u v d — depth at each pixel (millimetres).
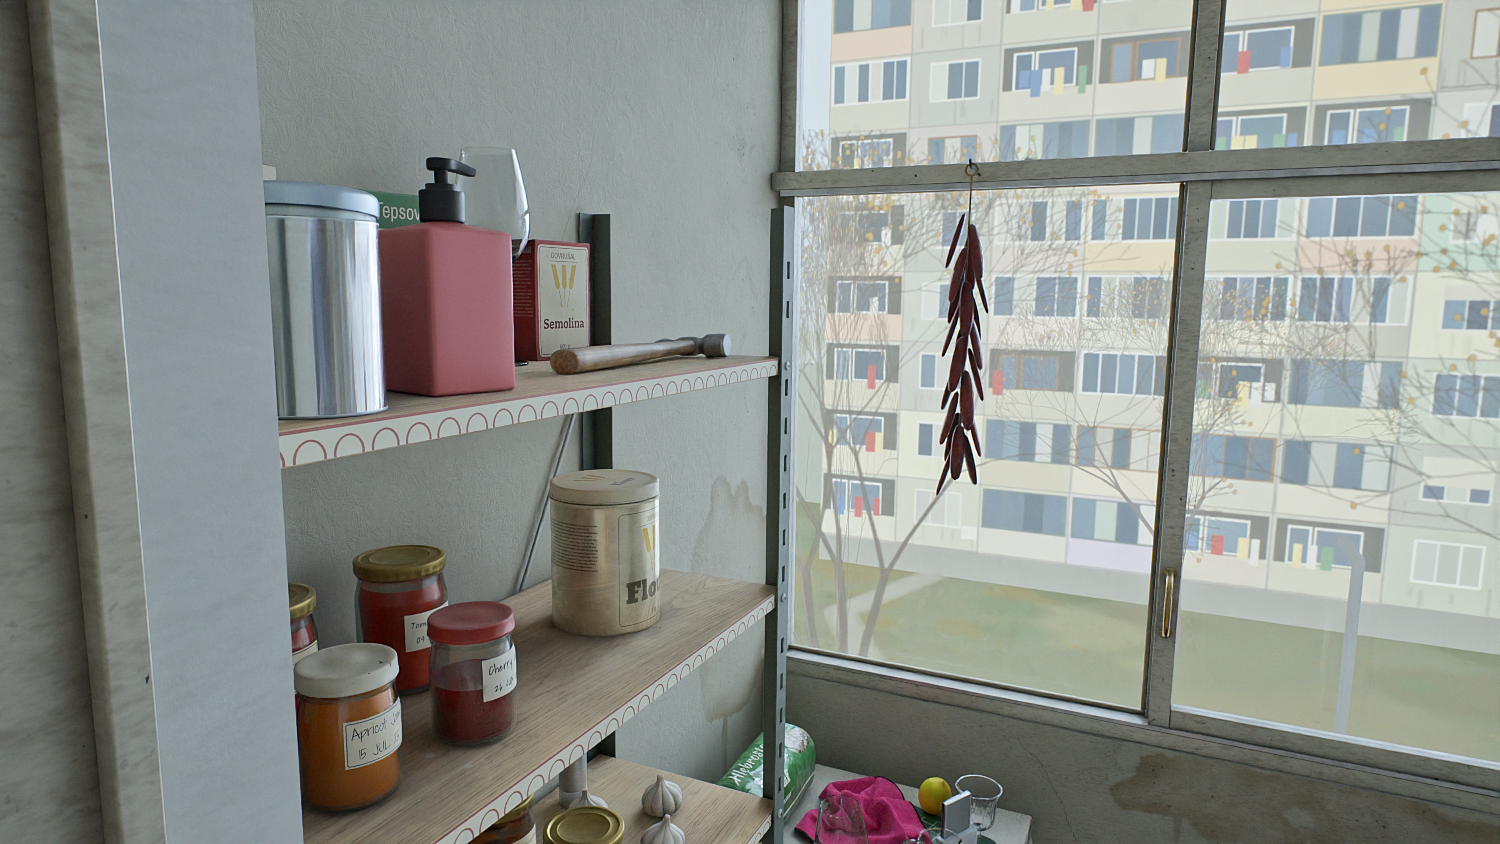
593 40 1263
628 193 1369
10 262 195
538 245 1035
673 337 1522
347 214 560
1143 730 1654
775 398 1192
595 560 1018
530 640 1019
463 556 1097
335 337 559
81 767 215
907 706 1836
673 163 1483
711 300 1637
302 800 695
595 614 1027
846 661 1942
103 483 208
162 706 287
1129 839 1680
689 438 1597
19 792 203
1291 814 1559
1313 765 1543
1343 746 1527
